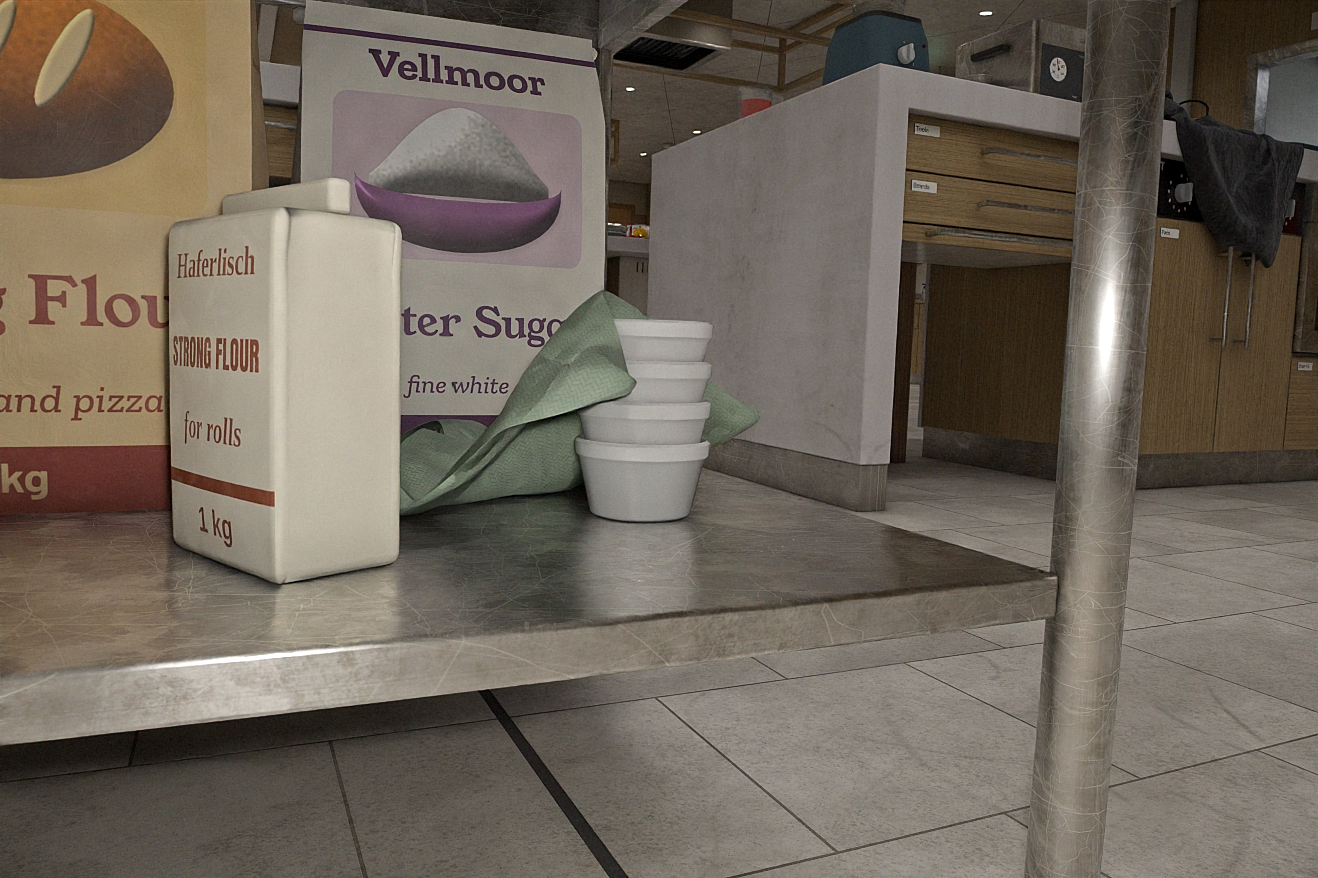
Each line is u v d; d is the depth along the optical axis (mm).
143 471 583
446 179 860
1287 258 2528
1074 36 2207
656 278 2880
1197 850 649
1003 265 2671
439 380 872
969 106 1992
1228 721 886
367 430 447
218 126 584
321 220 420
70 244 552
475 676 372
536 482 680
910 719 873
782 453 2243
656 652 404
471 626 377
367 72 846
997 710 900
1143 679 998
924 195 2003
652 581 459
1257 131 5443
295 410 419
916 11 6166
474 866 605
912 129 1974
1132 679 997
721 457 2519
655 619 403
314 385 424
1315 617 1261
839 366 2026
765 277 2300
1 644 334
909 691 945
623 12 1094
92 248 557
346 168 833
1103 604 491
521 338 895
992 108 2018
